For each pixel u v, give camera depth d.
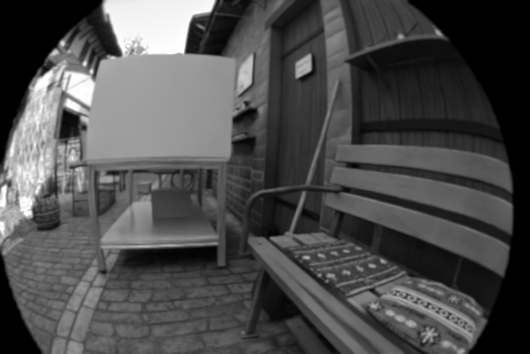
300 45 1.523
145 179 8.144
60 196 3.962
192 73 1.198
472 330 0.194
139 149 1.199
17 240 1.258
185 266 1.545
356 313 0.450
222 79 1.269
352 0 0.773
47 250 1.354
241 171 2.727
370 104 0.923
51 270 1.087
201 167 1.367
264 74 1.954
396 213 0.626
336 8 0.860
